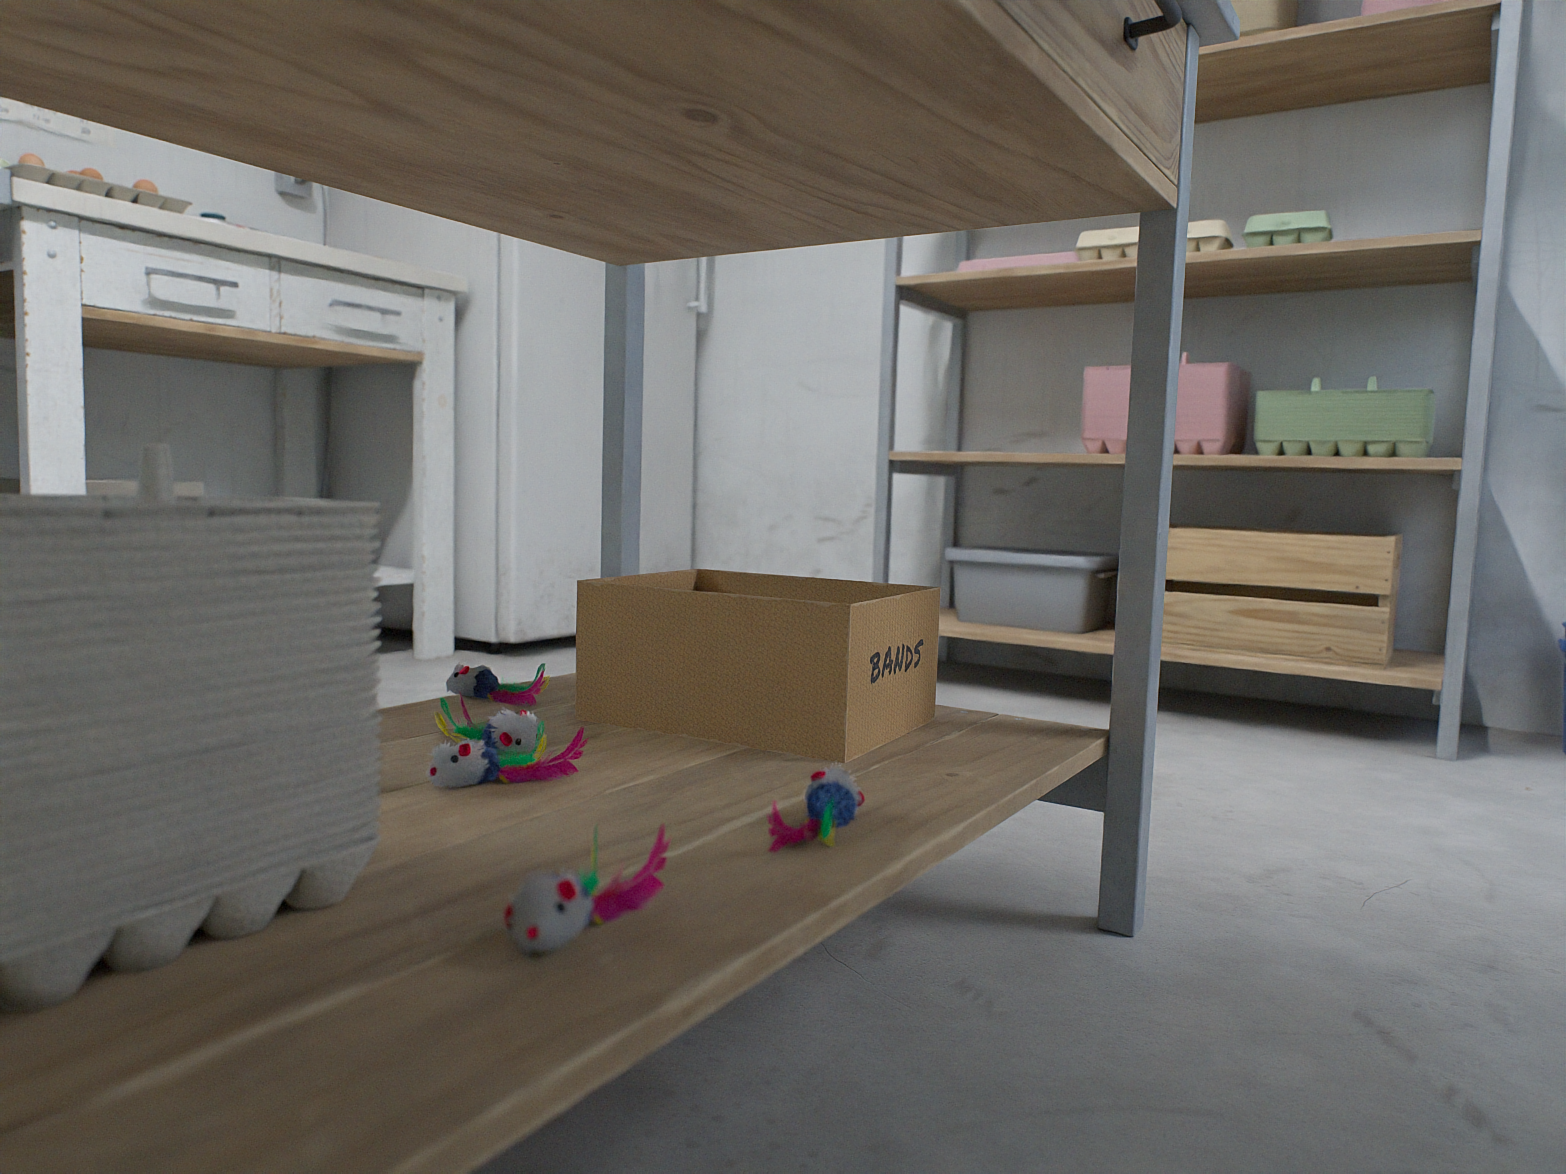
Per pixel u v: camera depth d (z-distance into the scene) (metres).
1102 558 2.326
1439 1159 0.743
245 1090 0.429
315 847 0.582
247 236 2.124
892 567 2.903
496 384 2.601
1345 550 2.002
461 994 0.513
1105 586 2.433
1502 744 2.041
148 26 0.675
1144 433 1.062
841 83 0.736
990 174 0.939
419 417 2.541
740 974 0.561
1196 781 1.710
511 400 2.573
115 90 0.794
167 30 0.681
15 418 2.344
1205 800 1.605
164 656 0.505
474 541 2.669
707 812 0.807
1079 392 2.607
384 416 2.819
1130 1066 0.853
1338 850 1.394
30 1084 0.428
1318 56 2.034
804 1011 0.925
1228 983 1.003
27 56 0.732
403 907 0.614
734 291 3.117
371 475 2.862
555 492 2.703
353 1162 0.386
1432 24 1.881
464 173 0.987
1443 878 1.302
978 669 2.706
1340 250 1.939
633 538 1.444
